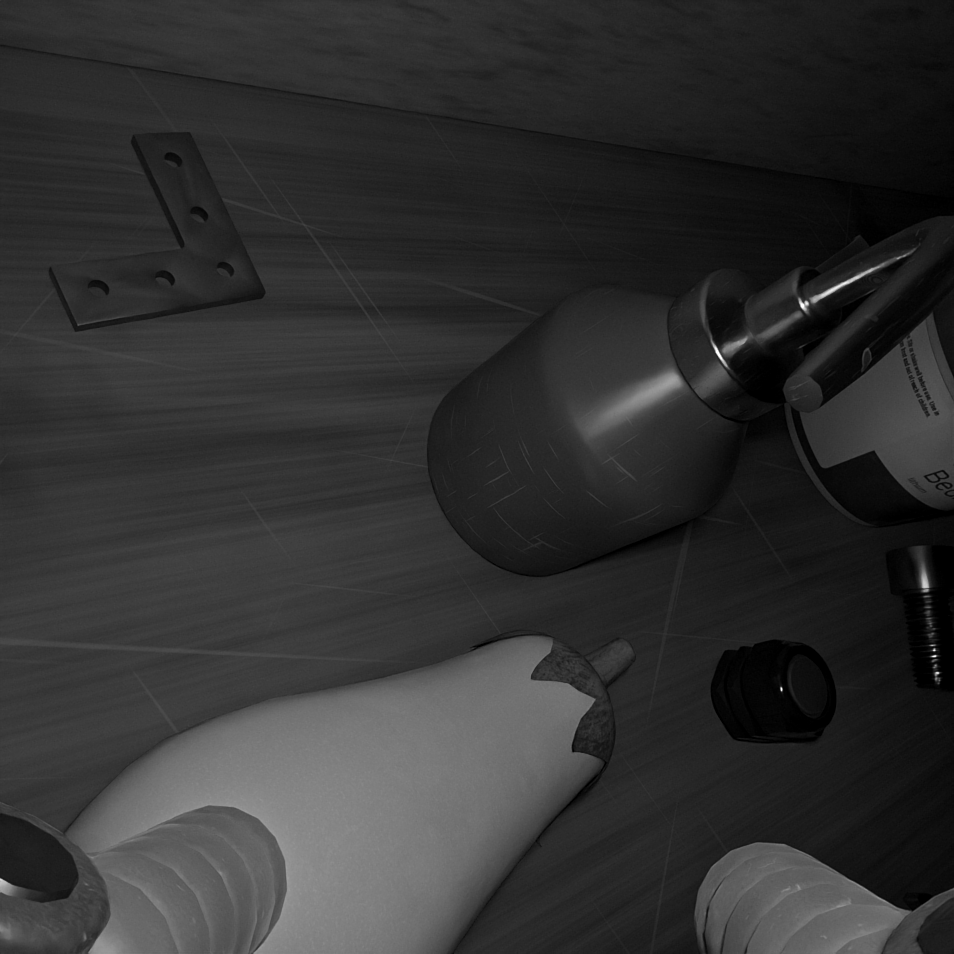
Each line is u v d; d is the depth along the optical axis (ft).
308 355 0.907
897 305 0.333
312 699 0.608
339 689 0.649
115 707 0.691
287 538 0.823
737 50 1.242
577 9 1.055
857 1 1.218
